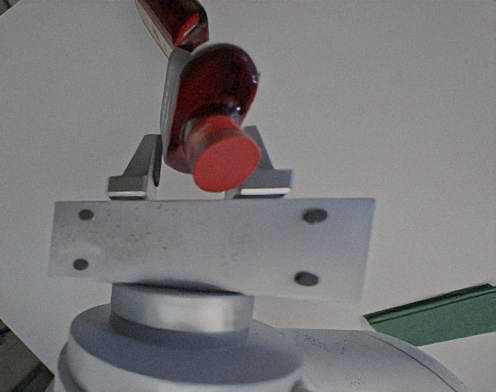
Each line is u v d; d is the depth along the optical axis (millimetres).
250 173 55
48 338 689
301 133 246
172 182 312
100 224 67
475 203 247
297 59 214
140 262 64
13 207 408
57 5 231
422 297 326
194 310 51
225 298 53
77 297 526
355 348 138
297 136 249
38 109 296
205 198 315
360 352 135
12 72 278
